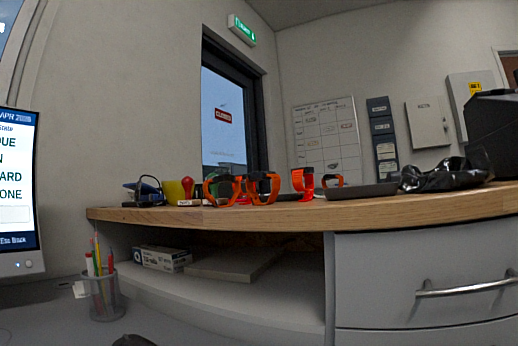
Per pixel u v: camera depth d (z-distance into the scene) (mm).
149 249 718
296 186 463
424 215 256
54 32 572
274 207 370
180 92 1158
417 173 404
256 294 495
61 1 570
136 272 644
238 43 1722
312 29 2232
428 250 258
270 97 2122
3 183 309
